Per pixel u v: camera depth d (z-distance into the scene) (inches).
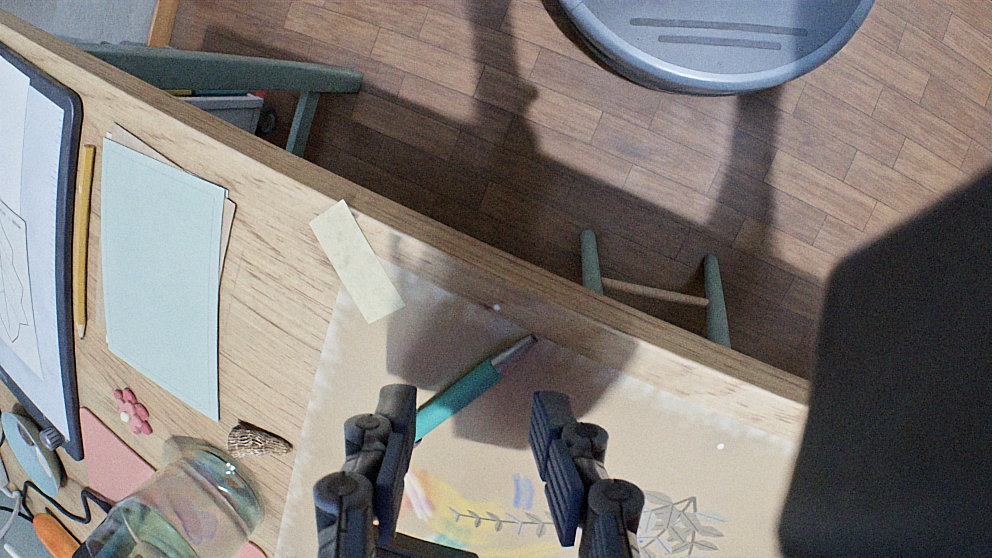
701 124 33.76
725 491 7.33
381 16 37.13
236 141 8.51
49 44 9.40
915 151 30.35
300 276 8.22
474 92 36.80
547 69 35.33
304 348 8.54
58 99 8.62
